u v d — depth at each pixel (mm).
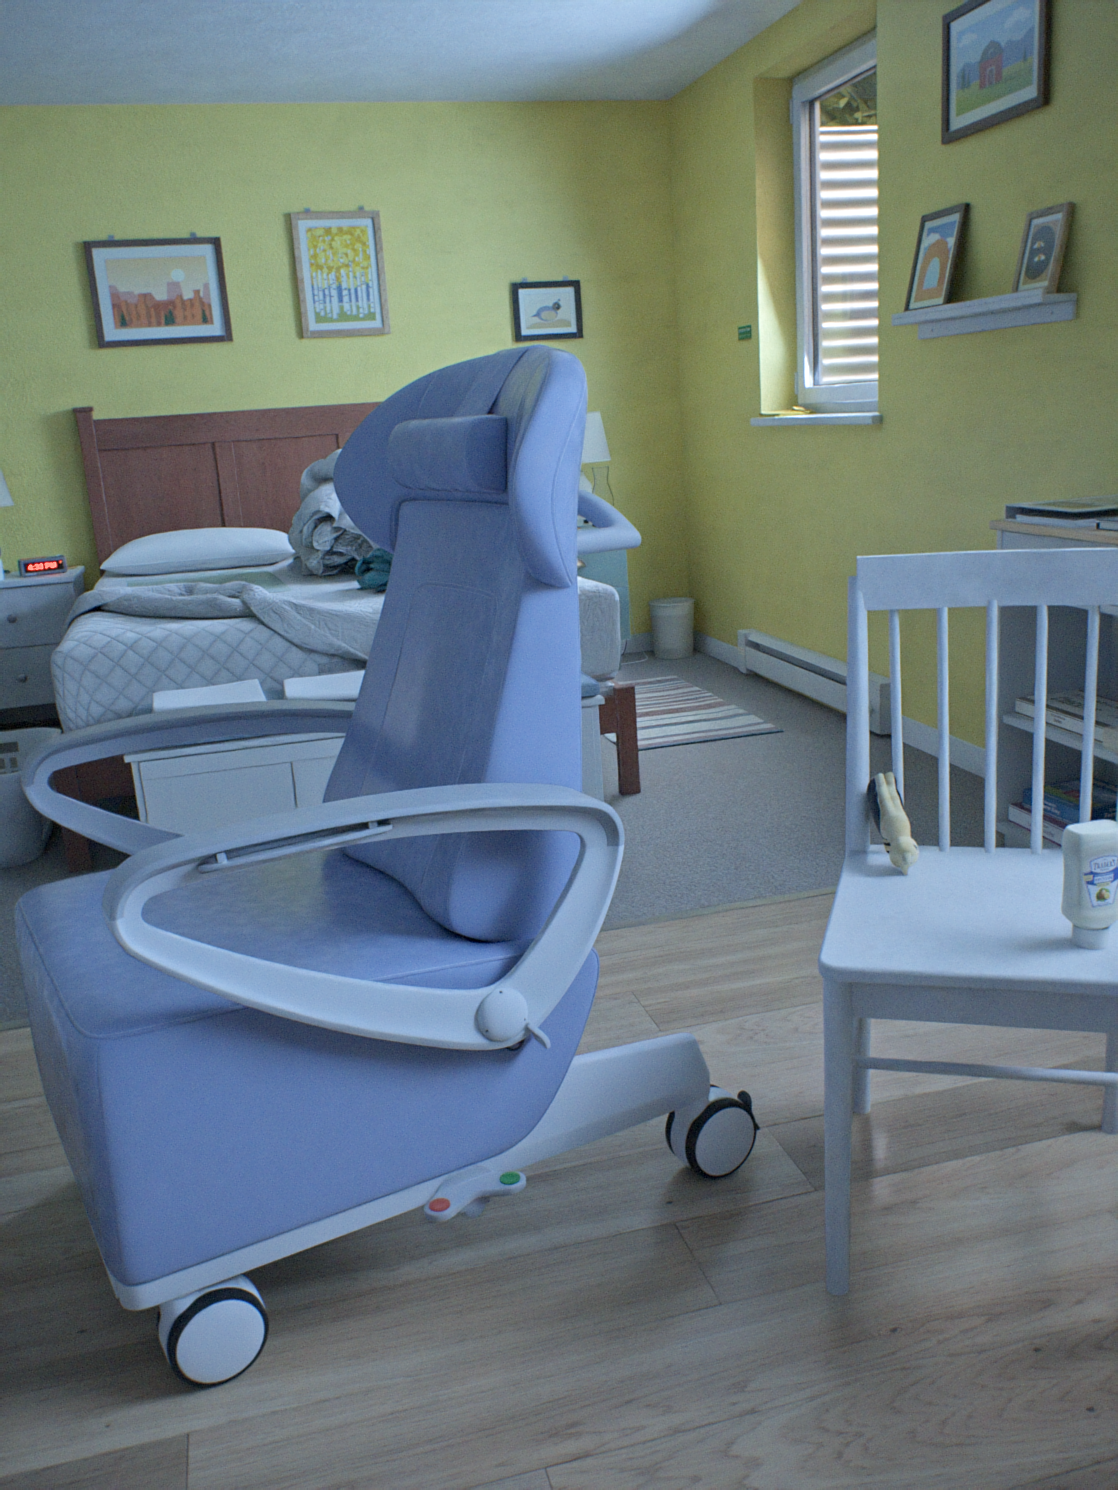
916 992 1520
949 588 1826
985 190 3388
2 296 4991
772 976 2546
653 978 2572
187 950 1392
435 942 1658
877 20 3795
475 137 5302
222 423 5242
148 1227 1463
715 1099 1884
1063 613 3027
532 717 1658
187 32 4121
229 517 5332
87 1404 1536
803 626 4812
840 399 4590
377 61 4597
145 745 1975
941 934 1585
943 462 3746
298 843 1411
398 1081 1589
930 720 3999
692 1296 1652
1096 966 1472
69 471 5192
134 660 3377
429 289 5389
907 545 4003
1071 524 2713
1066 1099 2045
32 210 4952
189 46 4271
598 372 5648
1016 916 1624
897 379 3938
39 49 4195
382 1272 1738
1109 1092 1922
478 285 5436
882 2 3757
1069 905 1509
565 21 4271
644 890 3040
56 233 4990
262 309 5241
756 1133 2007
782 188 4767
